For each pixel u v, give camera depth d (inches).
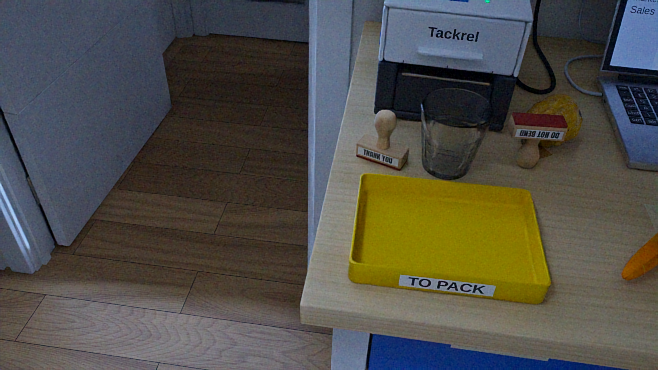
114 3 72.44
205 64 106.79
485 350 23.03
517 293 20.81
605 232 24.27
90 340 60.02
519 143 29.15
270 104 96.70
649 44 32.64
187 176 81.31
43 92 60.82
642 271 21.37
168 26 110.28
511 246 23.25
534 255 22.54
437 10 26.15
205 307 63.72
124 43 76.30
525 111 31.53
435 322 20.44
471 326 20.34
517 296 20.91
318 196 52.04
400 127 29.96
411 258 22.58
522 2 26.88
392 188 25.35
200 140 88.12
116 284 65.88
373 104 31.64
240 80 102.61
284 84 101.97
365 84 33.30
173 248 70.48
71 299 64.05
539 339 20.09
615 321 20.70
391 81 28.97
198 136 88.92
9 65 55.14
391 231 23.72
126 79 78.17
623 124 29.87
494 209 24.96
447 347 23.29
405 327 20.78
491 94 28.49
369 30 38.95
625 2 32.06
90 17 67.59
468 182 26.60
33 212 64.88
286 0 120.36
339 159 27.67
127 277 66.72
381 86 29.27
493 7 26.32
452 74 28.40
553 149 28.83
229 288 65.90
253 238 72.20
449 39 26.92
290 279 67.20
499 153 28.43
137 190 78.66
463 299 21.27
